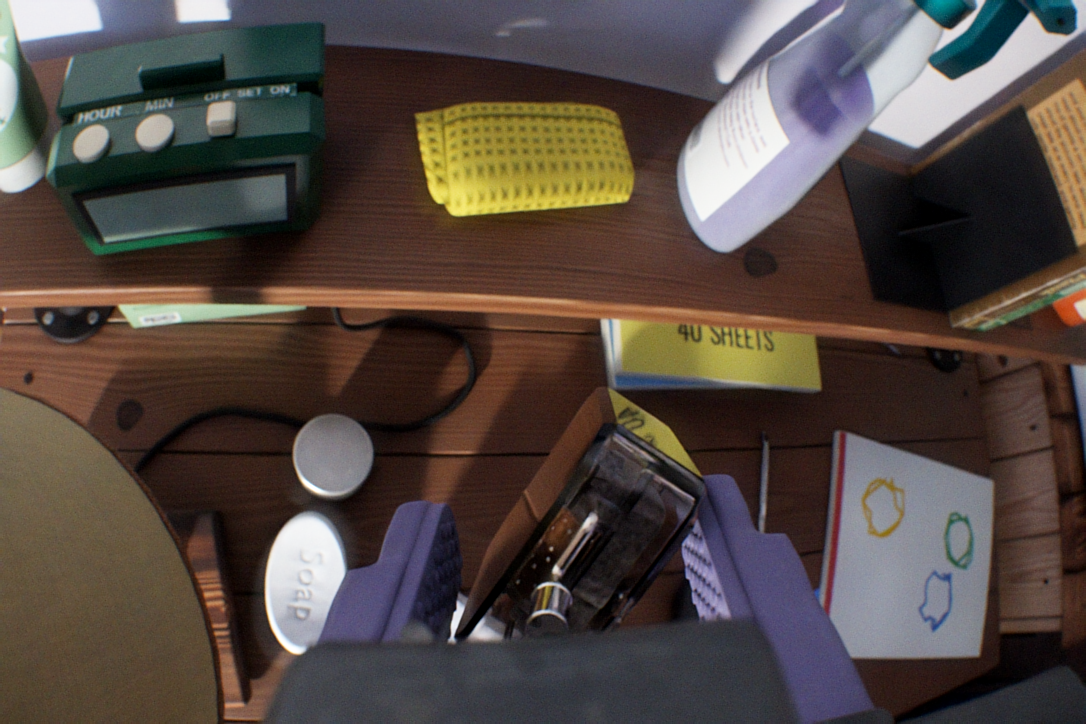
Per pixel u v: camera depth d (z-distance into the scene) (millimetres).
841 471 569
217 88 208
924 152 458
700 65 377
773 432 563
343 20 318
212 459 421
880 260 391
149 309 398
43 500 114
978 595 601
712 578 102
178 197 217
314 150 219
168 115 198
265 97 211
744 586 94
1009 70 333
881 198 409
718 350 535
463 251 304
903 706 546
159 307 399
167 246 261
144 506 186
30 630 83
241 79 210
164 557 178
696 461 533
